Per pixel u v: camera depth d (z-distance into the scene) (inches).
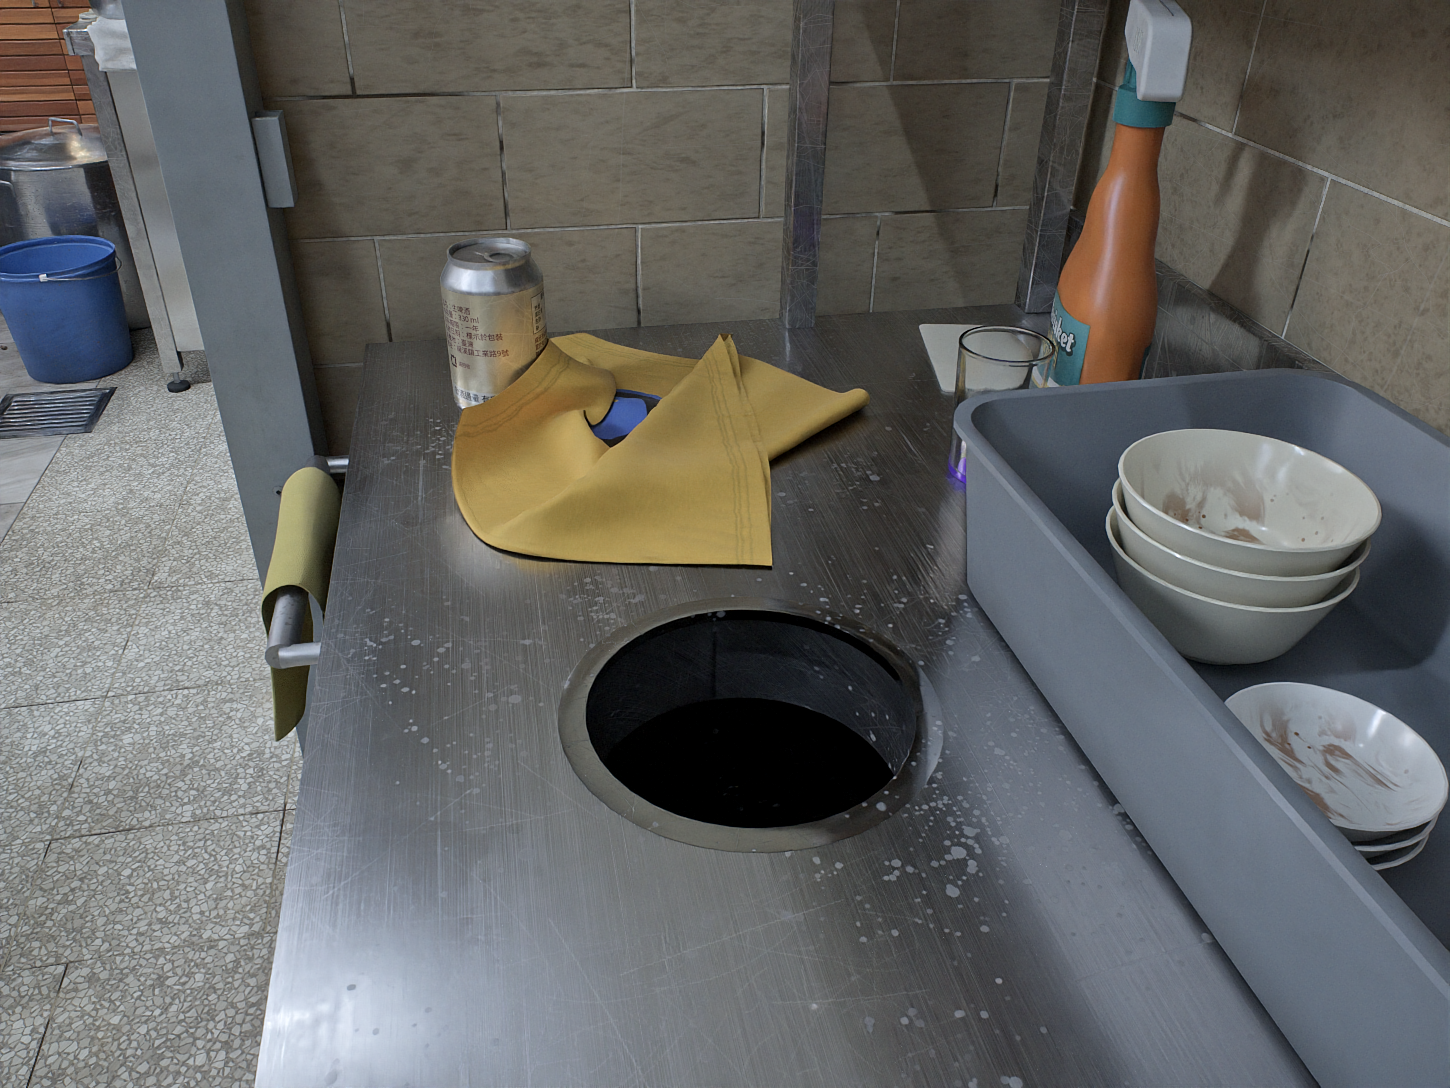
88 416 105.37
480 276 28.21
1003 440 23.88
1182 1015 15.81
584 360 33.66
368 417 31.10
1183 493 23.35
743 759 29.41
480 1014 15.67
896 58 34.91
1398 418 22.98
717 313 38.13
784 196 36.48
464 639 22.79
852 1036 15.46
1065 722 20.52
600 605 23.84
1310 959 14.40
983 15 34.75
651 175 35.30
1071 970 16.40
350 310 35.64
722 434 29.95
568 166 34.66
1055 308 28.86
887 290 38.91
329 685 21.53
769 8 33.43
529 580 24.58
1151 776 17.67
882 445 30.12
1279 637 20.78
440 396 32.29
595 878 17.70
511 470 28.48
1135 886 17.72
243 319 32.53
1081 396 23.82
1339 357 26.80
